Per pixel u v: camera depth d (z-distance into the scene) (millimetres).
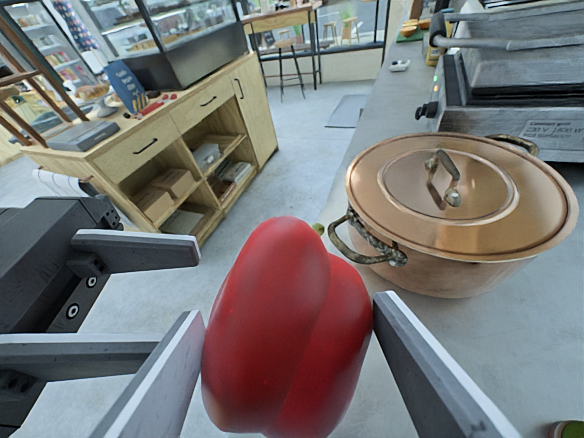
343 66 3339
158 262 131
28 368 82
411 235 244
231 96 1637
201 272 1498
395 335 76
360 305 87
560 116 356
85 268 119
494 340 265
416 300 310
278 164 2216
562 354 246
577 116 349
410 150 344
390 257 253
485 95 393
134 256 126
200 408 996
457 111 405
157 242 124
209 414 80
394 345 77
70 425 1042
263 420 74
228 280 89
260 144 2059
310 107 3020
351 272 95
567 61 317
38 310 107
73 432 1021
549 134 378
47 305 111
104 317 1400
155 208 1278
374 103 751
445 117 419
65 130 1146
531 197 249
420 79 815
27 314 102
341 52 3206
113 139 987
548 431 208
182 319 91
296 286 80
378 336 93
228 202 1812
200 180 1511
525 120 377
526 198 249
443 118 422
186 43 1273
